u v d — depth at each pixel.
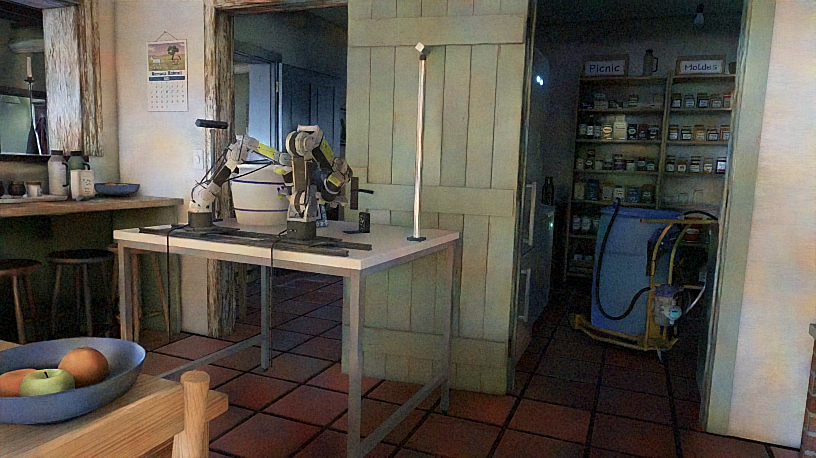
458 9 2.634
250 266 4.941
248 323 3.908
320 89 5.720
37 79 8.955
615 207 3.660
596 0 4.986
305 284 5.187
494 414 2.602
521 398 2.801
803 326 2.321
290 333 3.710
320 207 2.491
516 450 2.278
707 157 5.277
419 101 2.090
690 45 5.371
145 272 3.649
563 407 2.704
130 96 3.643
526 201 3.027
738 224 2.361
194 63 3.411
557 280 5.772
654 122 5.563
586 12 5.377
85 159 3.477
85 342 0.988
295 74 5.374
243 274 3.969
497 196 2.674
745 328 2.405
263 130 5.360
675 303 3.235
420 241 2.127
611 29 5.626
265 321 2.984
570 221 5.690
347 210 2.878
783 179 2.294
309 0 3.058
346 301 2.956
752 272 2.372
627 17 5.503
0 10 8.204
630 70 5.598
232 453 2.182
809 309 2.306
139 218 3.618
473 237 2.743
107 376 0.954
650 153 5.607
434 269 2.812
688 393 2.928
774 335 2.365
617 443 2.365
